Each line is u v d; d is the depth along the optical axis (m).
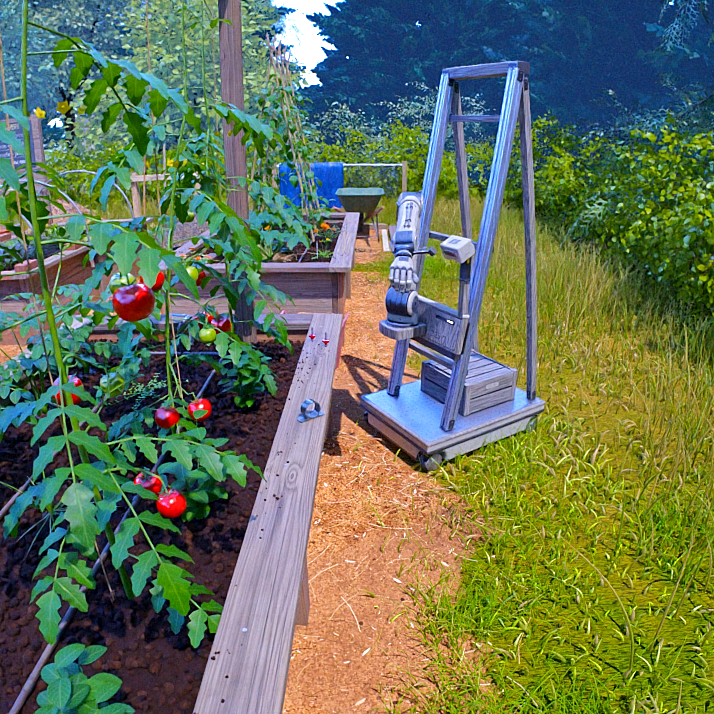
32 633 1.016
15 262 4.492
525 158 2.182
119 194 10.604
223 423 1.879
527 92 2.060
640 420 2.828
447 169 10.360
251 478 1.579
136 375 0.968
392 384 2.767
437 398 2.733
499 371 2.666
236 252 1.384
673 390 3.003
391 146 10.904
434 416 2.582
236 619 0.981
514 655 1.502
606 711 1.289
